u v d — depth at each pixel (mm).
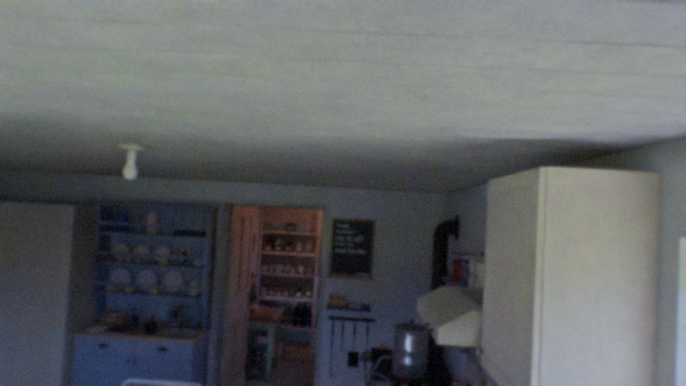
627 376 1234
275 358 5877
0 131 1754
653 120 1015
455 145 1504
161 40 683
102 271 4194
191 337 3866
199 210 4290
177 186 4317
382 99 959
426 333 3443
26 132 1743
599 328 1241
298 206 4282
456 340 1740
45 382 3772
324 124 1266
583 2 498
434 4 521
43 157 2795
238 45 686
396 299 4226
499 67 721
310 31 619
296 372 5733
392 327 4216
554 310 1246
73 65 835
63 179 4345
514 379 1369
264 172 3029
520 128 1178
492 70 738
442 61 708
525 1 502
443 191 4059
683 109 910
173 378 3818
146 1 553
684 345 1156
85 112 1279
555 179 1260
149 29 642
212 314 4261
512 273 1434
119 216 4176
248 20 593
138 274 4262
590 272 1248
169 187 4318
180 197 4312
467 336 1740
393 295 4228
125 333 3879
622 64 679
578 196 1256
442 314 1878
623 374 1235
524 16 539
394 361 3476
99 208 4103
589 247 1250
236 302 4684
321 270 4253
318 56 716
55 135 1783
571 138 1276
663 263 1225
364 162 2135
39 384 3773
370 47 665
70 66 842
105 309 4275
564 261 1250
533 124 1122
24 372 3780
